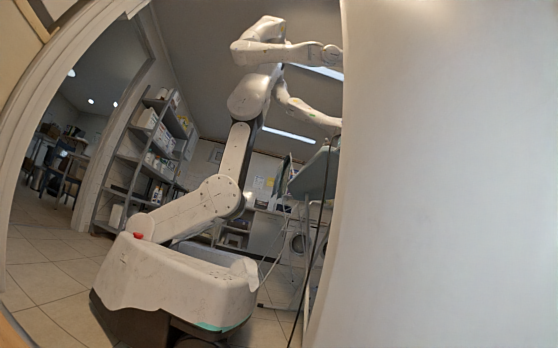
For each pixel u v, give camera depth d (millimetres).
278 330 829
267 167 4221
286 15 1317
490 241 57
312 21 1320
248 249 3175
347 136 361
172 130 2422
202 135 4215
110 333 391
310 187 1156
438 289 81
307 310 743
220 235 3387
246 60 700
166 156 2432
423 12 119
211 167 4058
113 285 443
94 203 1404
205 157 4096
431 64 120
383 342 102
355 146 254
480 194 71
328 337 173
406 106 157
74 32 325
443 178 104
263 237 3260
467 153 85
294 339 750
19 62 195
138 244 507
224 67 2108
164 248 572
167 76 2128
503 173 56
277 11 1292
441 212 100
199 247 818
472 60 74
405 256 121
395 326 100
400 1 157
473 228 71
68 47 330
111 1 396
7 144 217
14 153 252
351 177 246
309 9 1210
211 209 645
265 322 902
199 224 637
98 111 3820
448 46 96
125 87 2724
